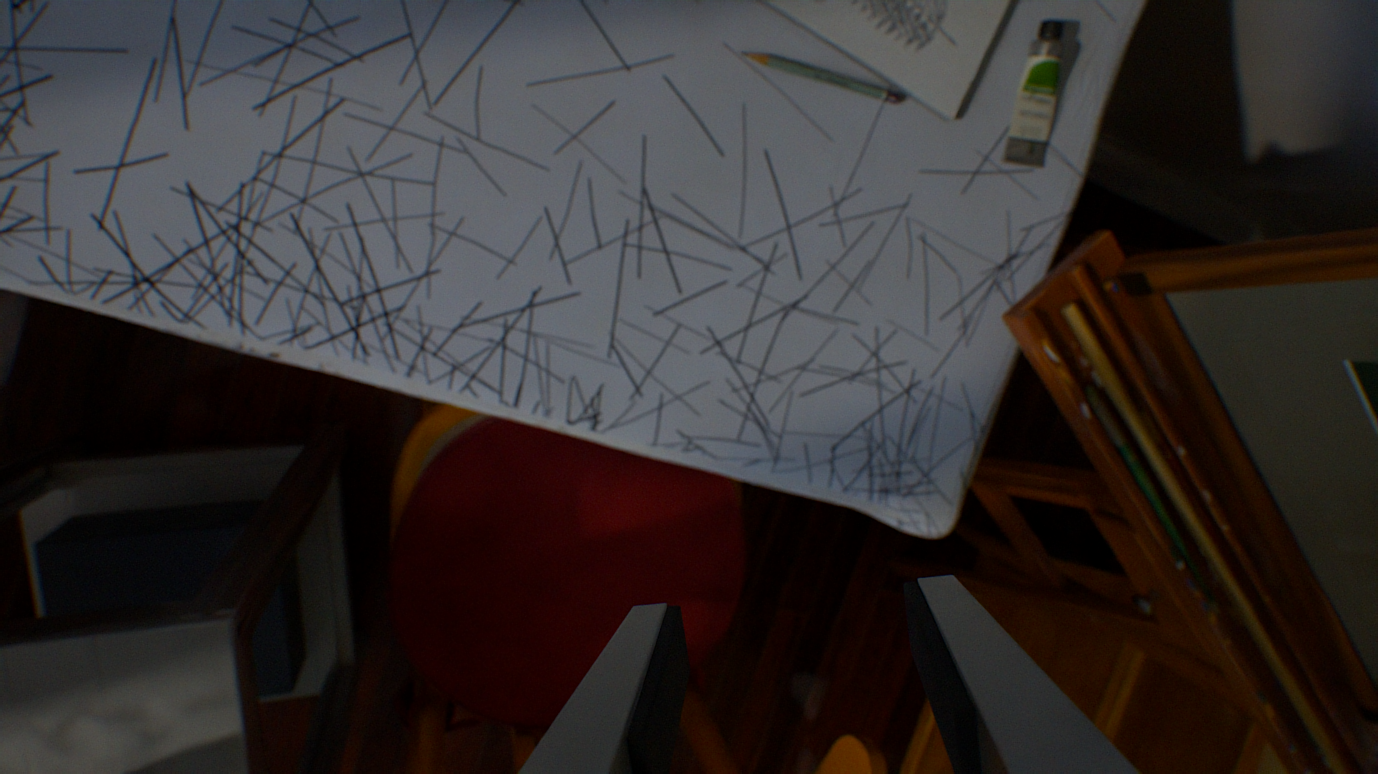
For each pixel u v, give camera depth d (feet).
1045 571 3.932
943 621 0.311
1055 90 2.082
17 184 1.534
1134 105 3.999
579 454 2.847
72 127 1.541
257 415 4.055
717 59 1.858
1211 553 2.322
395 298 1.757
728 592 3.139
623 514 2.918
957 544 5.397
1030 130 2.099
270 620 3.454
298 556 3.757
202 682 2.044
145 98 1.565
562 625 2.947
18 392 3.753
